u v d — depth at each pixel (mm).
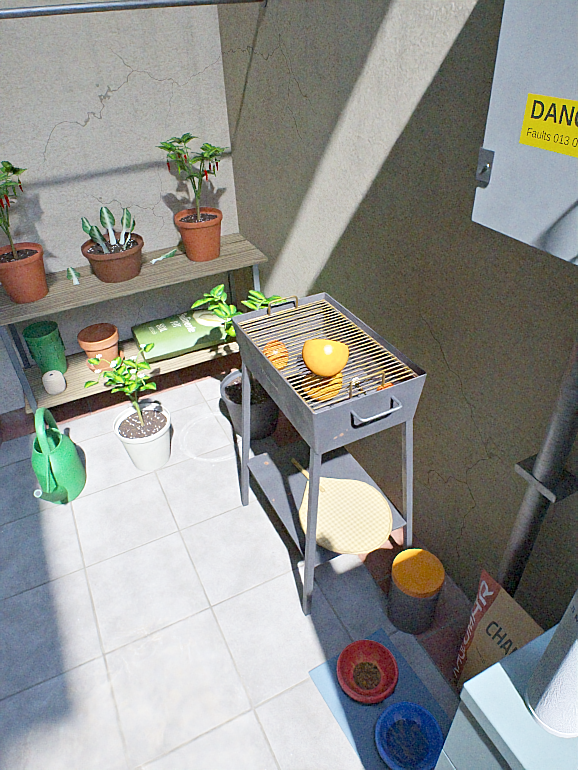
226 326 1766
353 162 1338
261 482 1577
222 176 2112
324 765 1148
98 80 1749
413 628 1363
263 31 1549
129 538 1671
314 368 1106
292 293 1945
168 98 1874
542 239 703
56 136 1780
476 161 975
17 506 1795
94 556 1620
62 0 1592
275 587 1512
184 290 2301
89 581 1550
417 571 1308
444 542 1491
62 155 1819
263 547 1625
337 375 1221
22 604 1495
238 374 2056
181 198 2085
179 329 2131
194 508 1761
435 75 999
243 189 2075
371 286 1439
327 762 1153
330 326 1326
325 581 1521
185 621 1438
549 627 1180
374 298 1443
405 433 1243
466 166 1001
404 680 1285
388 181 1232
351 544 1381
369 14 1112
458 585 1490
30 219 1879
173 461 1945
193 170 2049
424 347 1302
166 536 1674
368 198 1326
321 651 1357
